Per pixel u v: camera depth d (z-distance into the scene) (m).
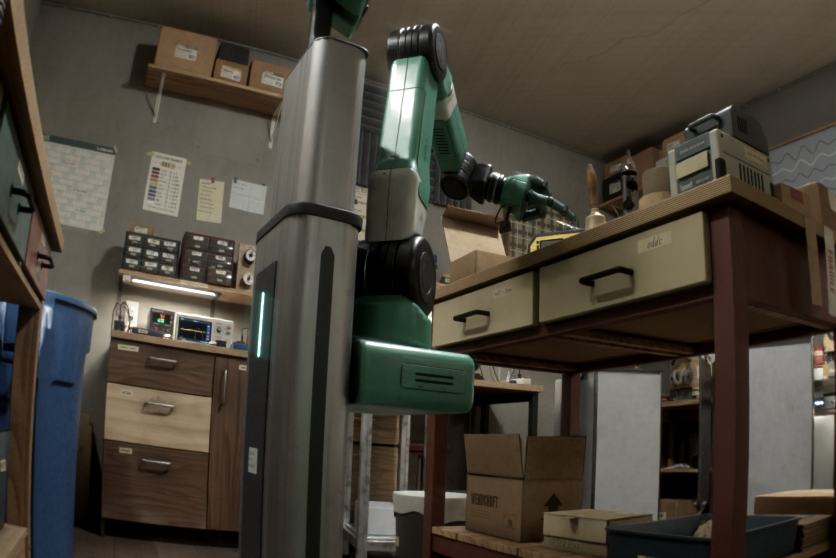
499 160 4.525
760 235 1.047
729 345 0.955
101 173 3.200
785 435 2.312
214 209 3.501
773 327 1.361
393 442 3.172
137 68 3.372
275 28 3.566
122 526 2.529
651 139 4.622
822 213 1.188
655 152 4.471
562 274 1.342
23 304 1.429
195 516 2.647
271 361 0.875
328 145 0.934
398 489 2.975
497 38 3.598
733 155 1.032
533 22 3.420
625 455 3.367
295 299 0.866
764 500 1.450
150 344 2.672
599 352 1.790
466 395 0.979
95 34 3.261
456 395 0.970
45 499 1.683
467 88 4.163
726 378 0.951
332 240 0.901
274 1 3.318
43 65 3.083
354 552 3.038
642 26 3.332
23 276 1.153
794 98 3.570
